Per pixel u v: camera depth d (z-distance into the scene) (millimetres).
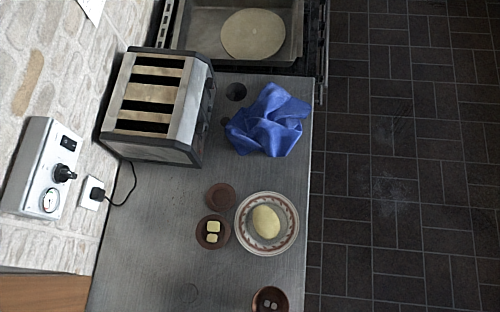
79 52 855
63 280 335
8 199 638
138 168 1096
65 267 858
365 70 2215
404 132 2054
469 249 1810
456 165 1969
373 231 1865
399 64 2218
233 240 1004
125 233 1026
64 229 850
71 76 822
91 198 914
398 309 1728
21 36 663
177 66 1035
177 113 937
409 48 2257
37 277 299
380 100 2136
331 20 2365
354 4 2403
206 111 1067
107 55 980
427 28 2304
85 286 375
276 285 956
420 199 1912
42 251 775
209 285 964
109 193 1054
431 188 1931
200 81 998
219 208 1023
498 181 1926
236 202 1042
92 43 908
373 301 1746
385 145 2032
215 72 1206
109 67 992
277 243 978
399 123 2076
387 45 2273
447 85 2149
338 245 1848
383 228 1868
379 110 2112
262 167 1077
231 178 1069
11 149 665
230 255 990
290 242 974
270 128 1069
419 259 1805
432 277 1772
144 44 1216
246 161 1086
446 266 1787
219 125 1134
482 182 1929
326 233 1873
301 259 976
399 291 1756
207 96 1059
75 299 358
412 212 1890
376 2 2400
